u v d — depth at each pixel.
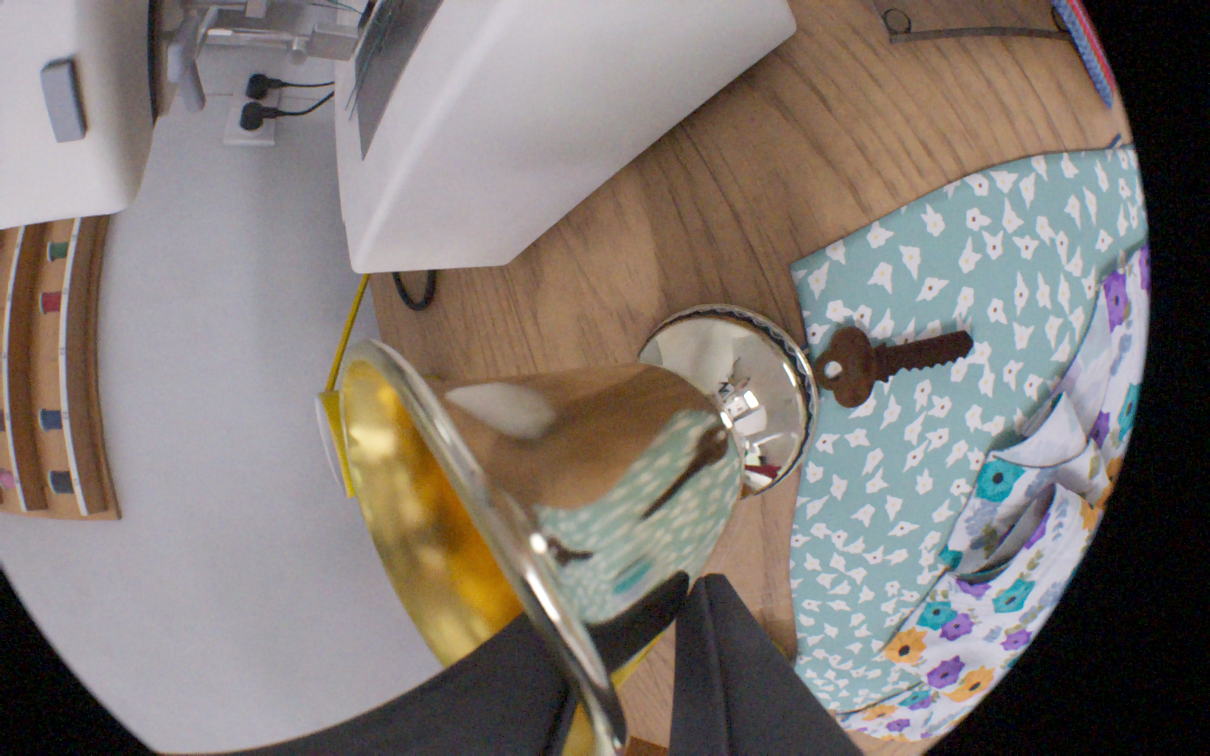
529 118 0.093
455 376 0.261
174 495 0.199
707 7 0.068
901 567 0.057
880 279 0.077
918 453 0.064
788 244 0.100
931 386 0.063
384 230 0.119
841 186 0.085
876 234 0.078
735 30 0.077
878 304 0.078
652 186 0.136
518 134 0.098
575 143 0.111
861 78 0.073
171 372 0.250
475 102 0.081
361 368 0.057
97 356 0.188
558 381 0.063
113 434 0.175
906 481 0.065
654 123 0.112
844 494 0.081
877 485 0.073
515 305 0.203
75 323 0.157
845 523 0.078
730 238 0.115
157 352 0.245
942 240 0.061
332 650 0.212
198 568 0.177
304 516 0.281
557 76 0.081
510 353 0.209
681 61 0.086
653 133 0.118
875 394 0.078
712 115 0.114
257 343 0.329
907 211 0.069
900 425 0.070
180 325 0.274
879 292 0.078
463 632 0.061
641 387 0.067
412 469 0.081
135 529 0.147
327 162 0.475
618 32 0.072
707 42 0.080
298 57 0.092
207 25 0.057
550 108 0.092
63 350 0.130
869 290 0.080
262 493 0.265
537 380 0.063
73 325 0.153
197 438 0.244
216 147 0.365
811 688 0.063
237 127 0.385
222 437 0.263
